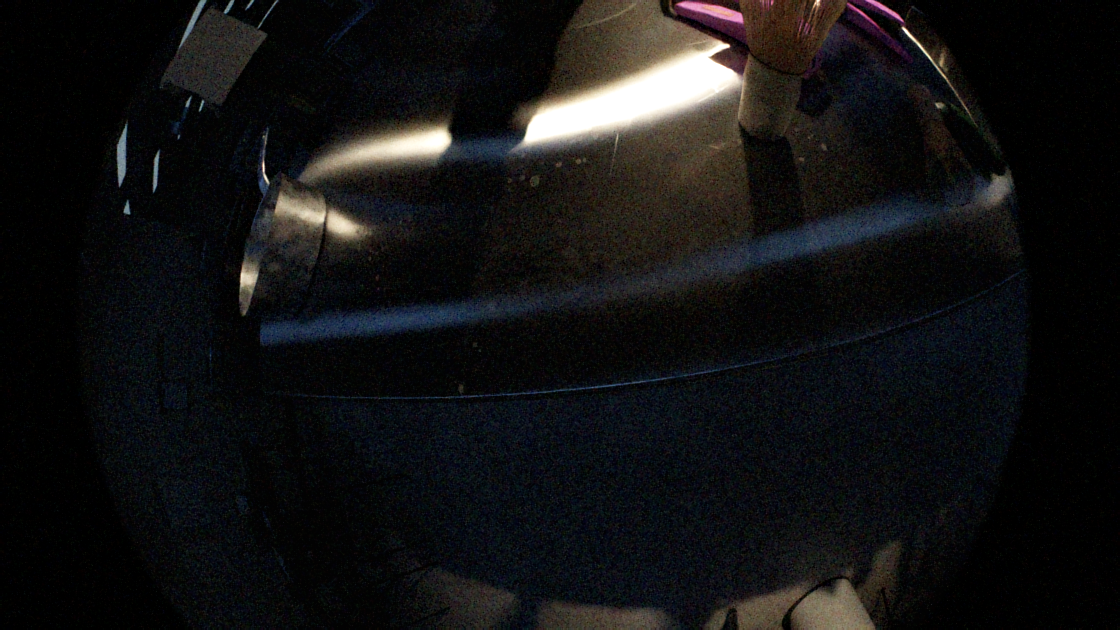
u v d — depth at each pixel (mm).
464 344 184
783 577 644
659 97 151
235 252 922
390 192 238
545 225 171
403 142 244
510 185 184
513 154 187
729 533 796
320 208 284
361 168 273
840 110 100
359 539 1574
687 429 924
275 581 1080
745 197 129
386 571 1445
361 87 347
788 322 117
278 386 325
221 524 883
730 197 132
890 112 75
